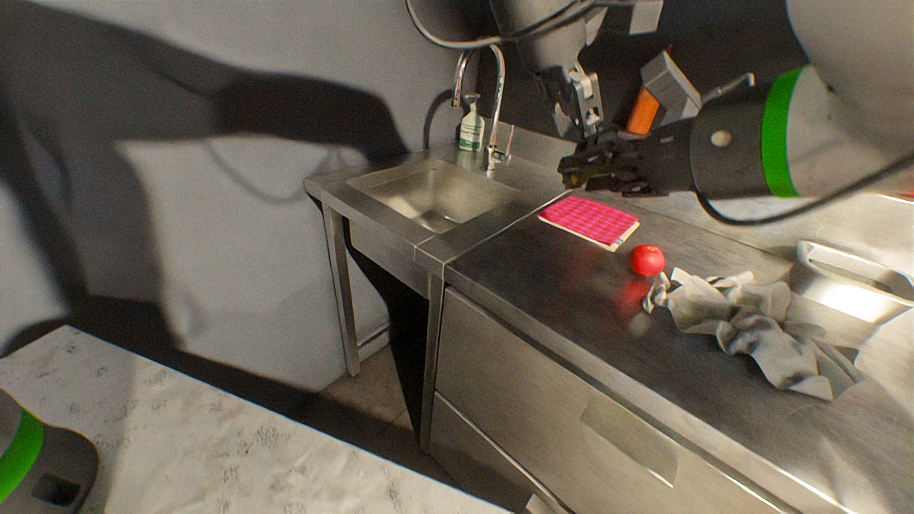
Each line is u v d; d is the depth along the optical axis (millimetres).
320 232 983
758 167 260
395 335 1573
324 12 730
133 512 303
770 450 370
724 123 272
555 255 666
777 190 264
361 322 1328
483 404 699
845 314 596
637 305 560
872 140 197
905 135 177
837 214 670
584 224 776
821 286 601
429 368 871
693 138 292
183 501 313
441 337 707
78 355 426
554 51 351
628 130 877
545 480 655
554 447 595
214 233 761
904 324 589
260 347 1005
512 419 649
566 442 567
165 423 369
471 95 1104
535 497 697
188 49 591
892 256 643
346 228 1052
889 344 540
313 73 769
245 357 980
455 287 609
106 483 319
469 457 845
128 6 518
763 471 366
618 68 903
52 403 374
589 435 476
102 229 612
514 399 619
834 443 385
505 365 597
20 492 263
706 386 434
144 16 535
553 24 326
